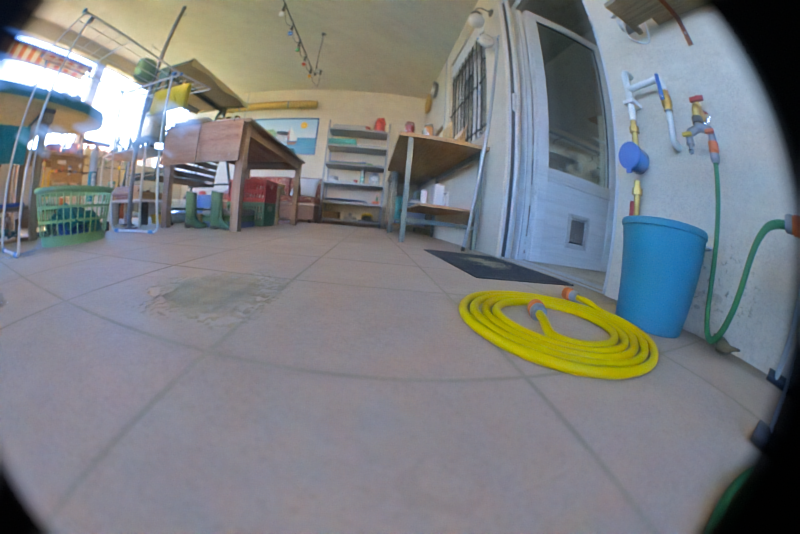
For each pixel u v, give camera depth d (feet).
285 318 1.115
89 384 0.365
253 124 4.788
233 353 0.759
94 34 2.899
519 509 0.291
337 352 0.884
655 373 0.651
